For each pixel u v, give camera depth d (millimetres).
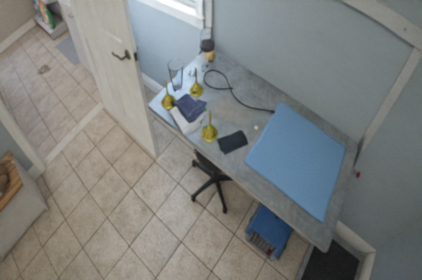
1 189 1396
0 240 1451
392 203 1181
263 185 1010
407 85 820
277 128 1171
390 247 1287
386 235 1333
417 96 802
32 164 1926
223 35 1492
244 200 1918
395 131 971
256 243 1716
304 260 1588
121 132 2308
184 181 2020
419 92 787
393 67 836
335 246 1617
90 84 2713
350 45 948
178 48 1892
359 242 1564
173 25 1770
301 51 1166
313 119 1207
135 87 1601
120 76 1691
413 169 974
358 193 1363
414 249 1001
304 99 1322
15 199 1487
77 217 1828
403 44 753
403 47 759
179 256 1686
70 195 1935
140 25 2076
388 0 715
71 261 1628
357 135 1167
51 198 1912
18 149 1734
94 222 1812
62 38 3378
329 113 1240
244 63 1505
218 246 1723
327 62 1088
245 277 1593
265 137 1142
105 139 2264
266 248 1571
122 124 2331
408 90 826
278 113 1224
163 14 1773
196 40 1694
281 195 982
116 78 1770
